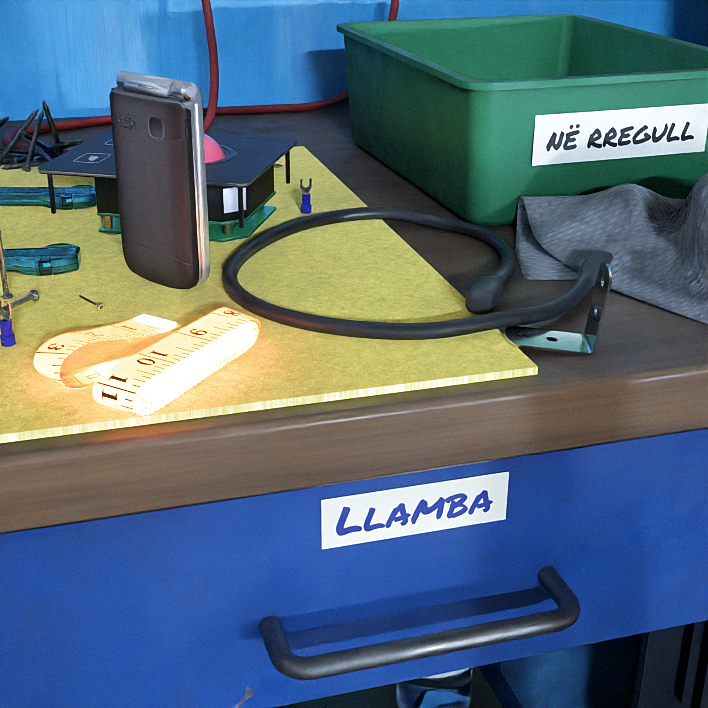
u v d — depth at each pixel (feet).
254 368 1.556
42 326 1.690
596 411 1.577
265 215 2.176
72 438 1.392
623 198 2.044
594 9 3.433
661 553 1.829
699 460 1.770
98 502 1.405
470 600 1.750
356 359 1.586
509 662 4.470
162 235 1.782
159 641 1.608
